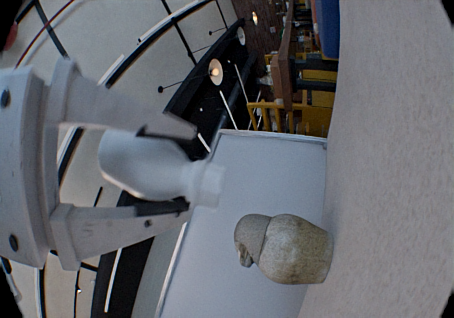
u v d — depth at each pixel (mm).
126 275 1563
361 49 198
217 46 2778
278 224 446
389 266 75
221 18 3065
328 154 724
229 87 3853
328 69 761
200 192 77
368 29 139
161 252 1957
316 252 351
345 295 163
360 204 224
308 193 753
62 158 809
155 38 1691
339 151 474
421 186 50
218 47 2814
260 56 4609
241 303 613
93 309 795
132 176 69
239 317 573
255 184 917
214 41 2998
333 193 500
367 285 108
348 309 128
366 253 147
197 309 662
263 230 463
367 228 169
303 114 1348
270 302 565
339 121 489
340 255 269
